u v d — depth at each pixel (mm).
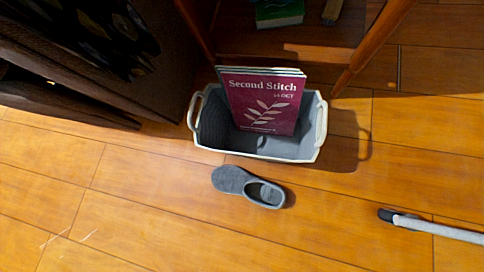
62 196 701
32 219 697
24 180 748
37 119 820
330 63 446
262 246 546
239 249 554
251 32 501
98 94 348
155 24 405
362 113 595
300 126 610
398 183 529
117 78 341
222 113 600
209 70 735
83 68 287
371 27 337
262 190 573
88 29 250
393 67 616
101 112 452
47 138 784
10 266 664
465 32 606
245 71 397
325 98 628
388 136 565
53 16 217
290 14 459
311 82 651
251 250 548
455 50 597
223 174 567
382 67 622
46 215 692
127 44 306
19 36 218
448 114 553
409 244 490
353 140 579
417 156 539
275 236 547
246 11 522
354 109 602
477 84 561
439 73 587
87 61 236
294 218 551
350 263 501
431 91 577
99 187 684
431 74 590
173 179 645
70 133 770
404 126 565
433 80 584
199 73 739
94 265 614
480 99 549
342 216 532
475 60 579
